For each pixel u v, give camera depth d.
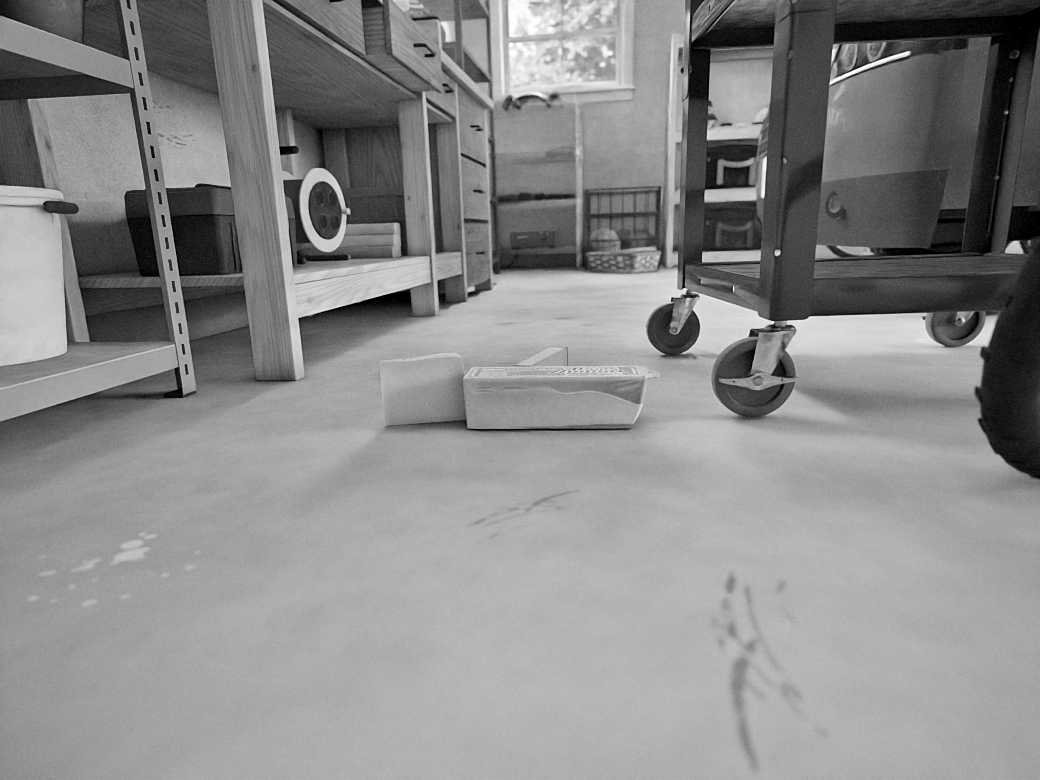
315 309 1.440
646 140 4.990
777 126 0.883
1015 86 1.360
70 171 1.530
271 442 0.937
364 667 0.441
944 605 0.492
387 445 0.906
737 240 4.658
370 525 0.656
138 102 1.108
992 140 1.396
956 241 2.044
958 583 0.521
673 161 4.530
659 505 0.682
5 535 0.664
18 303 1.027
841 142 1.953
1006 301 0.563
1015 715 0.383
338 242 2.034
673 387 1.184
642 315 2.183
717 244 4.679
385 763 0.361
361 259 2.168
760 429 0.925
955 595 0.505
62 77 1.150
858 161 1.894
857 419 0.957
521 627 0.479
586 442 0.892
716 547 0.589
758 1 1.190
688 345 1.468
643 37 4.831
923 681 0.412
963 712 0.386
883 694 0.402
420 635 0.474
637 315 2.187
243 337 1.970
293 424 1.025
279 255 1.280
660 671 0.427
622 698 0.404
